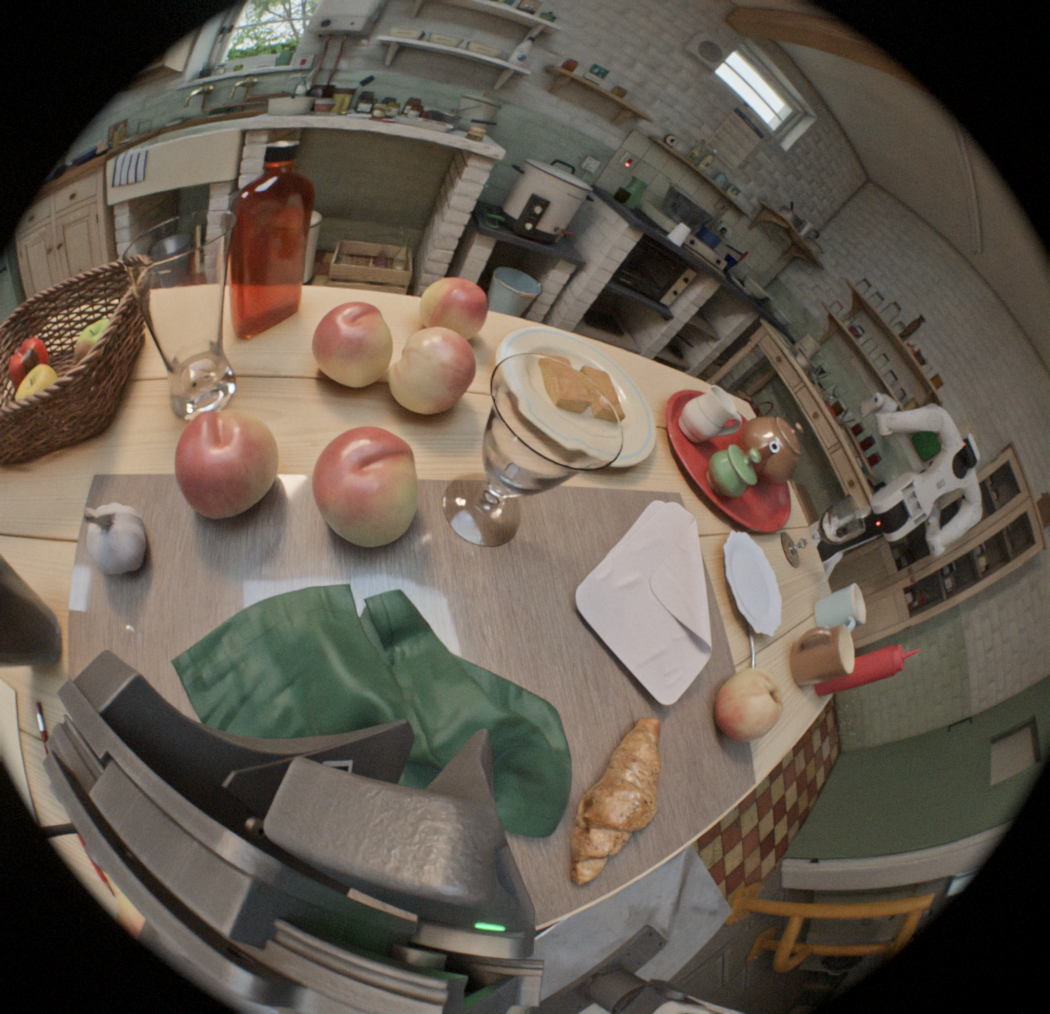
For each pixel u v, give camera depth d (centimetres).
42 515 10.9
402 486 23.3
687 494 48.7
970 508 68.2
